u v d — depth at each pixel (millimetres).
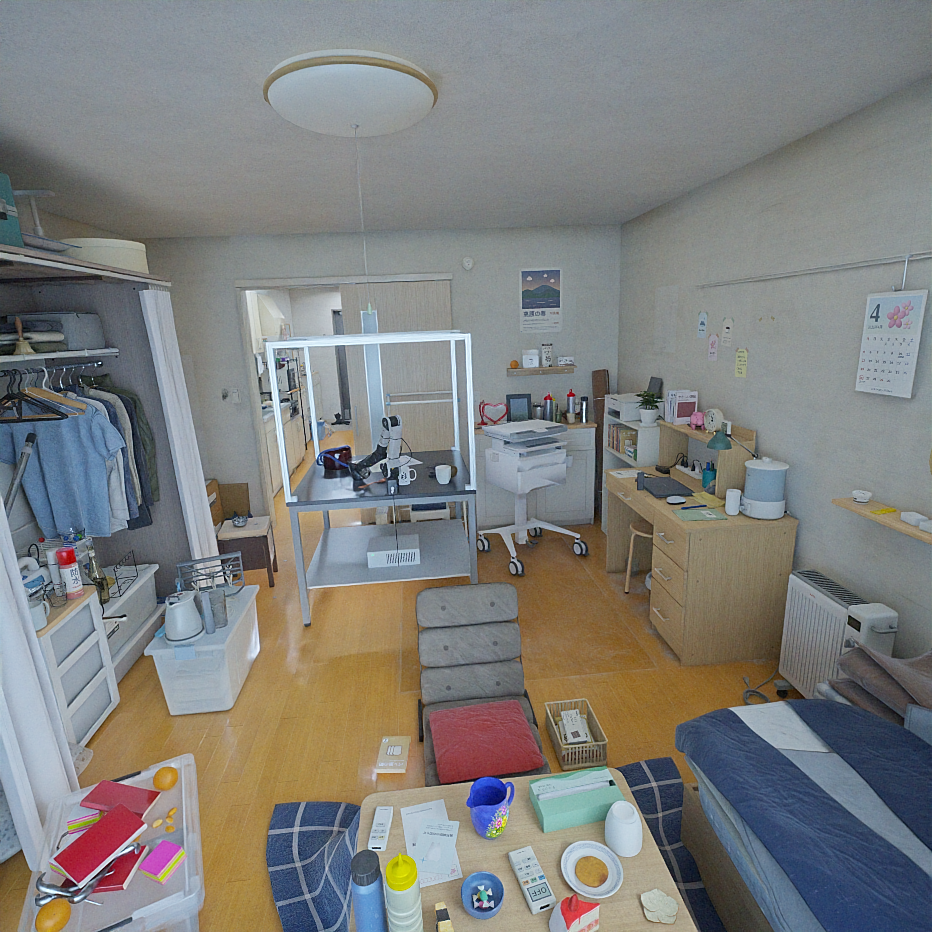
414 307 4508
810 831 1196
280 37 1439
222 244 4308
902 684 1506
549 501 4573
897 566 2107
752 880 1382
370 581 3275
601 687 2609
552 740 2261
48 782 1810
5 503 2266
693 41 1554
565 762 2125
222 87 1716
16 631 1707
